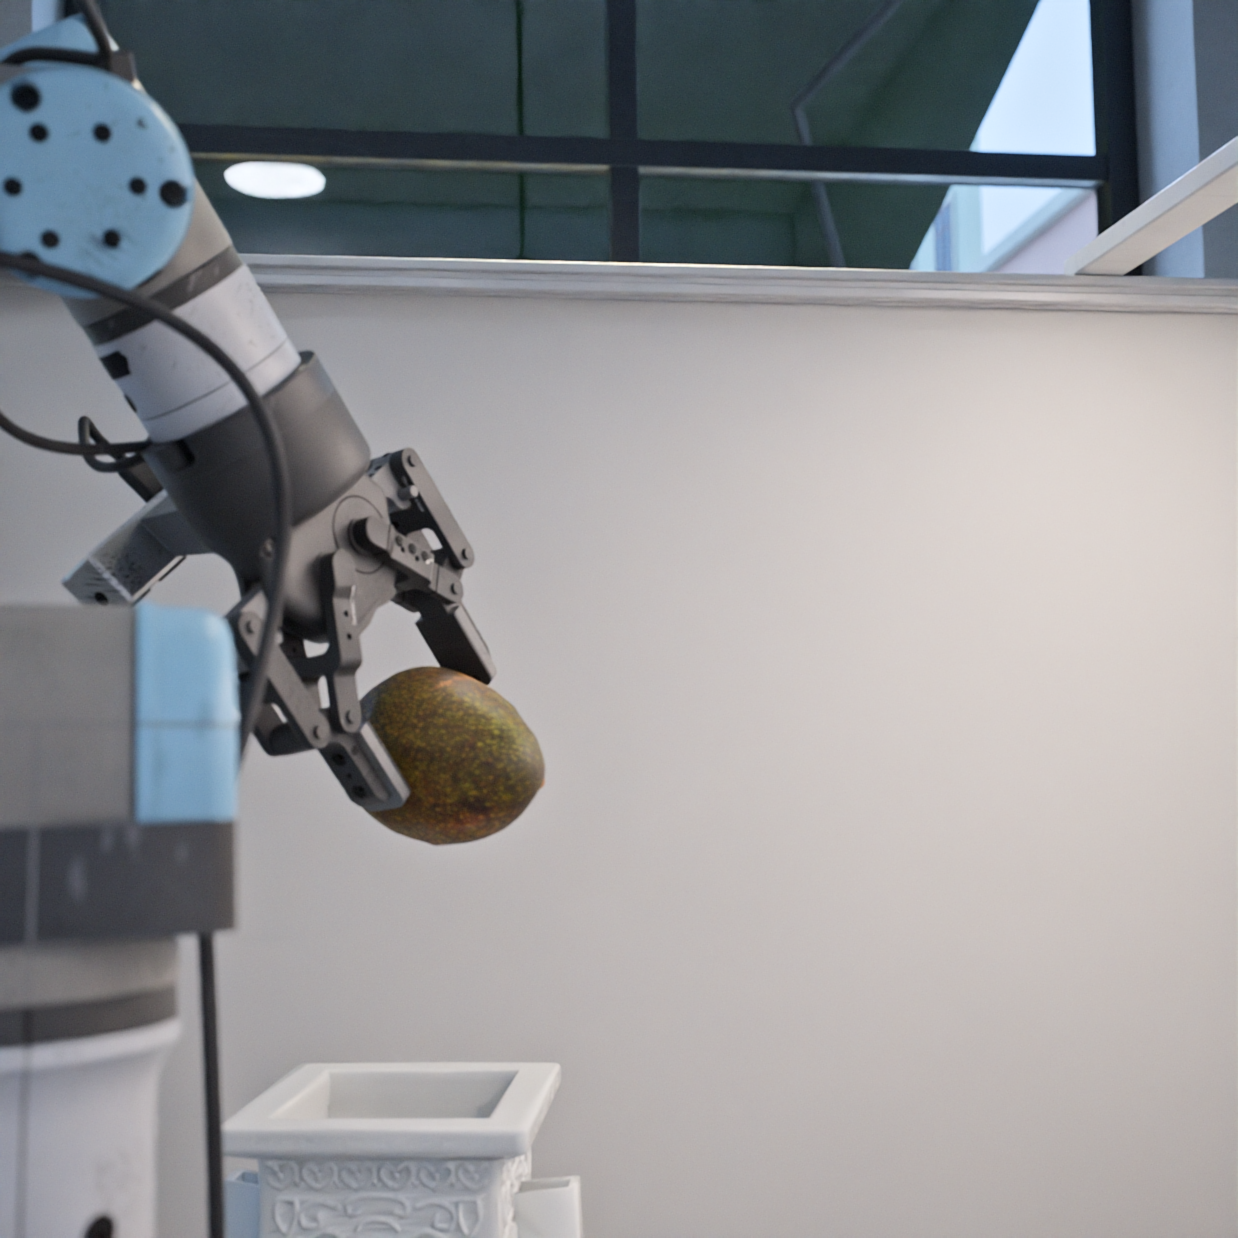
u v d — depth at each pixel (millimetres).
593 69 2950
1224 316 1119
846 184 3328
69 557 997
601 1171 1014
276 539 435
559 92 3004
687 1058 1027
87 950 313
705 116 3090
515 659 1031
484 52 2893
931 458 1081
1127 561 1095
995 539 1083
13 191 427
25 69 454
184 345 547
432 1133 609
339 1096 718
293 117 3024
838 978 1045
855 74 3011
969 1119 1050
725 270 1050
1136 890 1078
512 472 1040
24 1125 307
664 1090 1023
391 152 2123
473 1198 618
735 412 1064
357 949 1003
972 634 1075
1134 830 1081
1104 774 1081
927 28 2911
